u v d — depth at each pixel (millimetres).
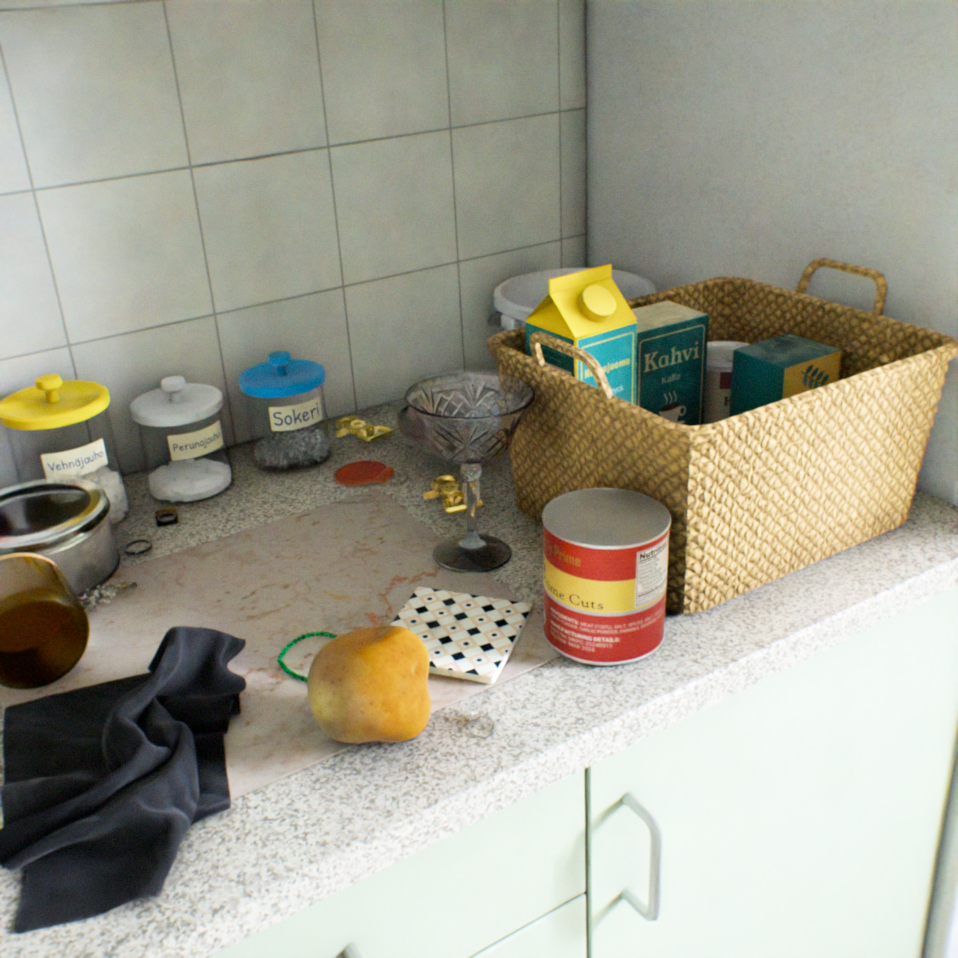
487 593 902
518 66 1227
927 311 973
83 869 653
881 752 1000
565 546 777
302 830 674
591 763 751
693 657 811
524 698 778
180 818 666
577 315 911
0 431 1067
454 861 742
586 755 746
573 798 787
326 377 1237
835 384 828
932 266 957
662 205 1230
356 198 1179
